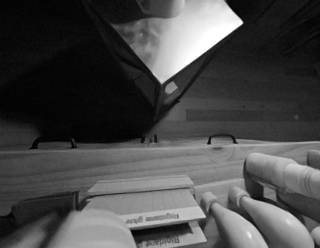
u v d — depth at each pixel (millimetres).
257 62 1438
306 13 964
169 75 281
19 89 982
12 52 1013
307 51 1526
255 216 170
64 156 210
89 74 1093
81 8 1170
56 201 186
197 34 311
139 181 211
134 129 1089
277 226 140
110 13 279
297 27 1657
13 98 966
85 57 1109
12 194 190
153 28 292
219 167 254
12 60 1004
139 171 227
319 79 1581
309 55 1615
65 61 1074
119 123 1075
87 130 1023
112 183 204
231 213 160
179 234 135
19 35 1041
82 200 205
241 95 1331
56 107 1009
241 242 124
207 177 247
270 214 154
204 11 326
